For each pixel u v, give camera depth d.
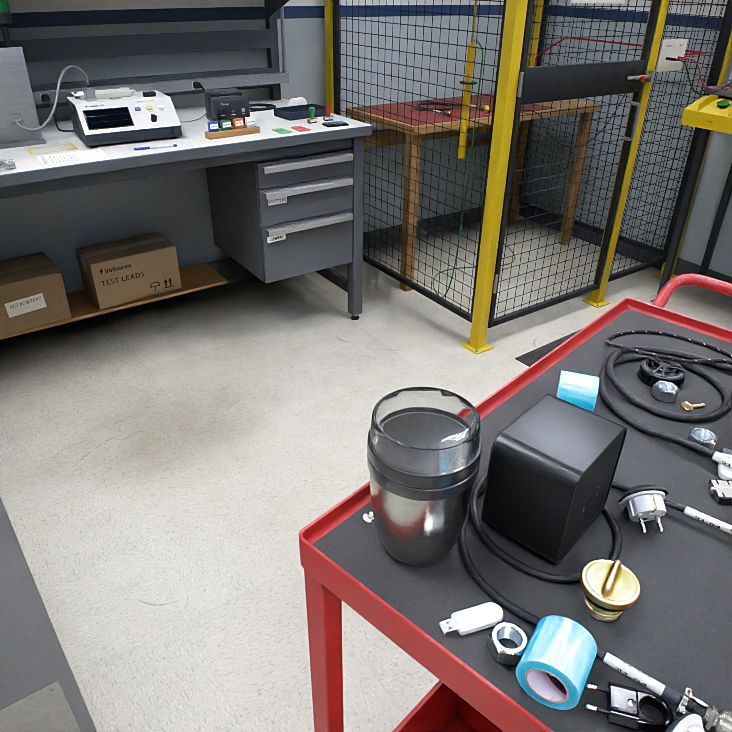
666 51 2.570
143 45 2.479
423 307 3.043
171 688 1.403
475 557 0.648
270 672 1.441
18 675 1.063
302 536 0.649
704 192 3.162
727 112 2.493
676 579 0.626
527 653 0.511
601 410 0.872
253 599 1.611
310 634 0.732
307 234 2.557
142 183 2.790
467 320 2.715
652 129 3.289
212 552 1.740
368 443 0.583
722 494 0.718
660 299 1.136
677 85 3.112
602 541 0.669
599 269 2.982
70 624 1.536
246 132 2.281
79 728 1.206
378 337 2.786
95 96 2.149
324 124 2.429
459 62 3.475
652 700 0.510
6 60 2.011
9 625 1.009
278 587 1.645
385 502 0.585
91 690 1.393
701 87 2.971
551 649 0.502
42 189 1.936
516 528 0.638
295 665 1.458
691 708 0.498
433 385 2.468
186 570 1.685
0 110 2.062
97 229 2.766
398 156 3.523
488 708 0.525
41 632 1.054
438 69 3.417
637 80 2.526
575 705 0.495
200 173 2.921
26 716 1.111
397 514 0.582
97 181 2.019
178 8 2.557
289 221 2.496
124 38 2.430
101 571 1.676
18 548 0.959
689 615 0.590
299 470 2.035
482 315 2.619
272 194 2.359
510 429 0.625
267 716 1.354
